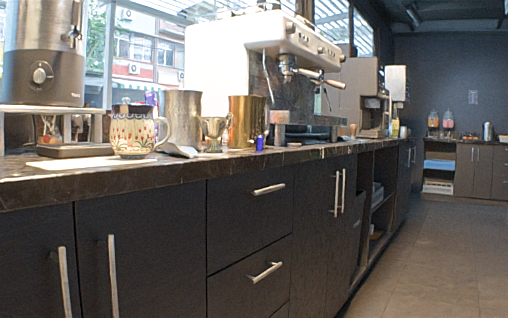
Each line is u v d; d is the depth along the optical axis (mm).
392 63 5901
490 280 2291
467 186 4976
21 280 459
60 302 517
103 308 592
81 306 556
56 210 513
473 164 4916
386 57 5432
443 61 5582
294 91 1741
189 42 1515
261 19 1312
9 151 796
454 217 4217
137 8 5174
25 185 432
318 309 1549
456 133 5500
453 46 5468
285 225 1202
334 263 1694
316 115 1498
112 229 610
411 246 3182
